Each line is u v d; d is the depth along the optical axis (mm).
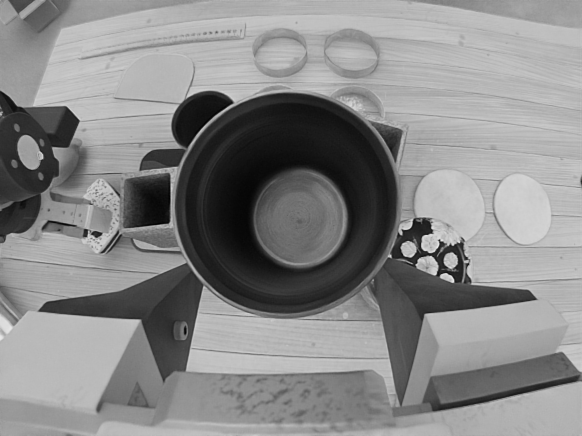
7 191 188
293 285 150
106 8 1704
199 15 518
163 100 482
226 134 129
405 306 92
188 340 113
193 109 400
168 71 493
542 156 429
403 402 90
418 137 447
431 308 83
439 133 446
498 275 401
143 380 76
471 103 453
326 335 404
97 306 87
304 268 187
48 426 50
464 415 61
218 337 412
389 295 110
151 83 491
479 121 446
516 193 416
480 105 451
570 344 372
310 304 116
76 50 529
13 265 451
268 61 487
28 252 453
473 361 70
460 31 481
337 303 112
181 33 509
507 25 480
